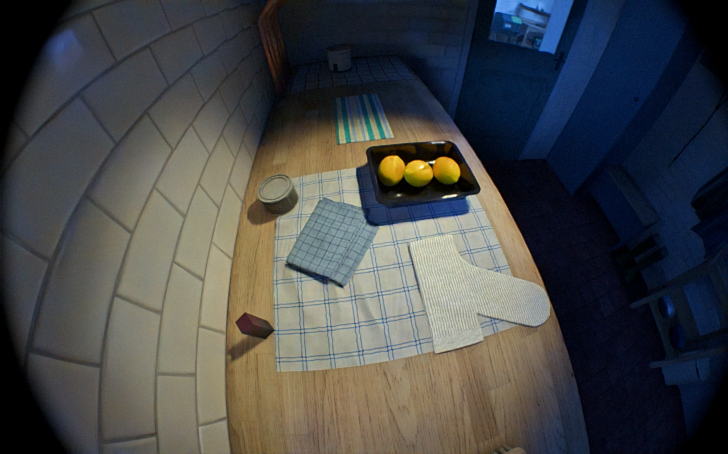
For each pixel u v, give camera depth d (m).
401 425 0.270
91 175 0.124
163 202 0.239
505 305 0.358
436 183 0.514
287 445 0.248
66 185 0.095
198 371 0.241
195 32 0.267
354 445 0.254
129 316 0.156
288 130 0.651
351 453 0.246
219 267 0.364
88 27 0.072
